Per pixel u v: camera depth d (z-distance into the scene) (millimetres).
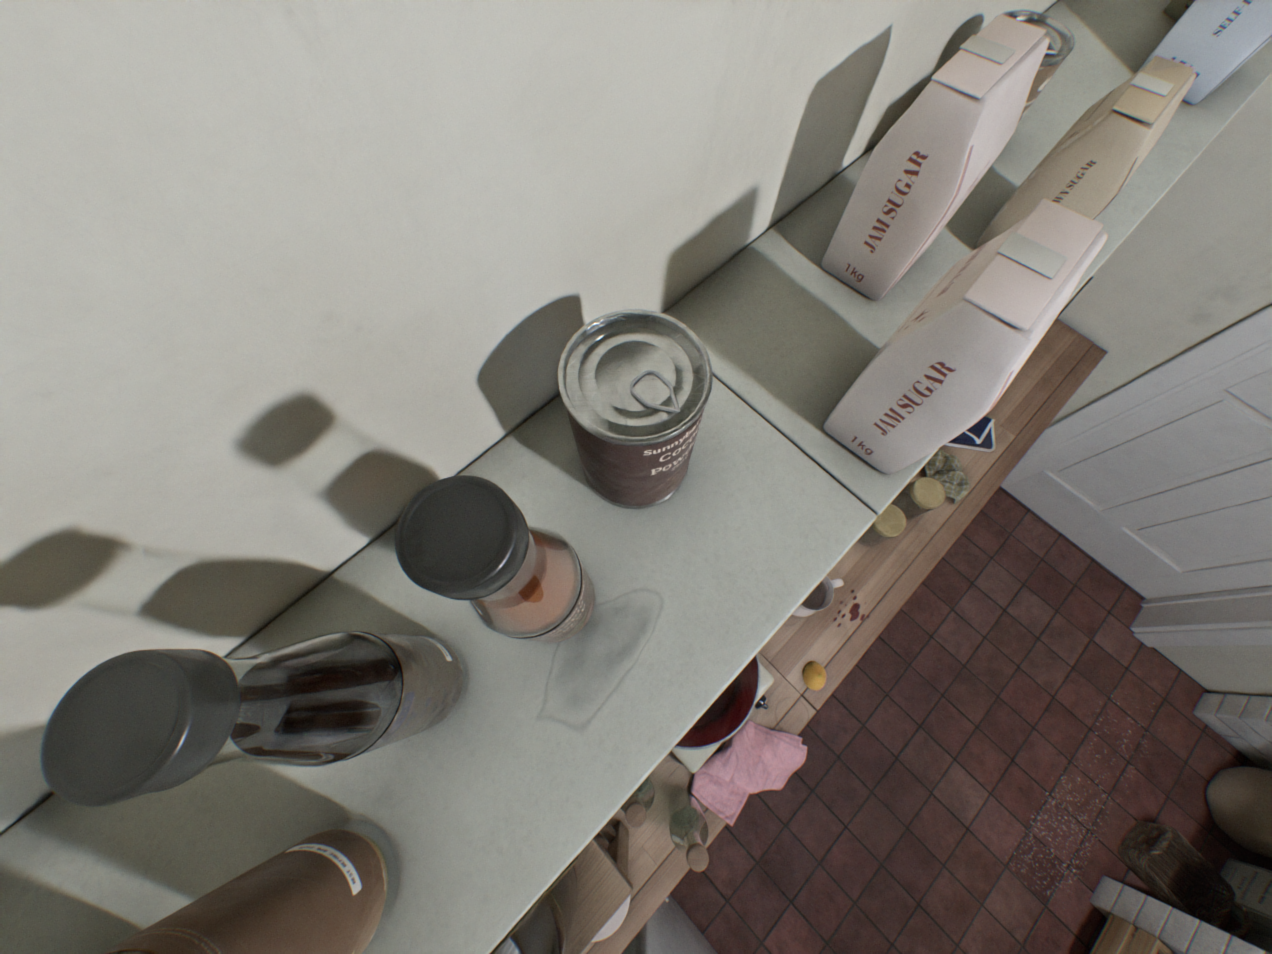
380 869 257
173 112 131
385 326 228
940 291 275
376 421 267
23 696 228
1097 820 1703
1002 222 415
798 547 347
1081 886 1634
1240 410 1351
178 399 184
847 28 326
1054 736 1797
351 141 166
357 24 145
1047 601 1974
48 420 159
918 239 357
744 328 415
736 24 253
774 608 331
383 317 224
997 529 2080
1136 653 1908
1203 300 1134
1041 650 1905
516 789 291
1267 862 1666
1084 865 1656
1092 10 592
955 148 302
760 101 314
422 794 289
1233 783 1662
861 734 1790
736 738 953
